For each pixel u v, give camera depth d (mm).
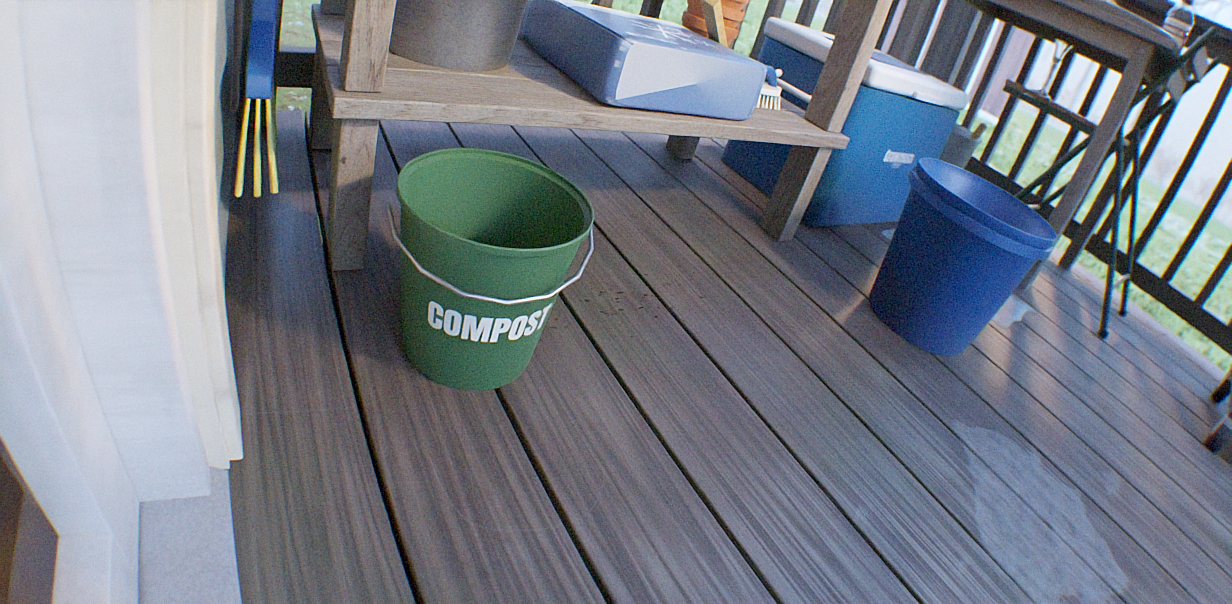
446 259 512
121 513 309
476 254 502
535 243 682
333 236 687
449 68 761
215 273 356
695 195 1231
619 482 546
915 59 1860
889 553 521
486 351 572
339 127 629
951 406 780
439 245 508
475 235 696
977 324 862
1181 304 1282
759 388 726
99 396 308
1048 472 678
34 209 223
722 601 447
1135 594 486
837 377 785
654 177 1252
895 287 932
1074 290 1404
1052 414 819
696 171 1352
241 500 412
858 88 1109
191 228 329
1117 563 531
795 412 699
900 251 928
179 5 257
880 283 981
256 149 650
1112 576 511
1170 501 652
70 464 244
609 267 894
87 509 263
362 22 571
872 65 1079
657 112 827
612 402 644
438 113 648
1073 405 855
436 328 559
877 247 1252
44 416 224
